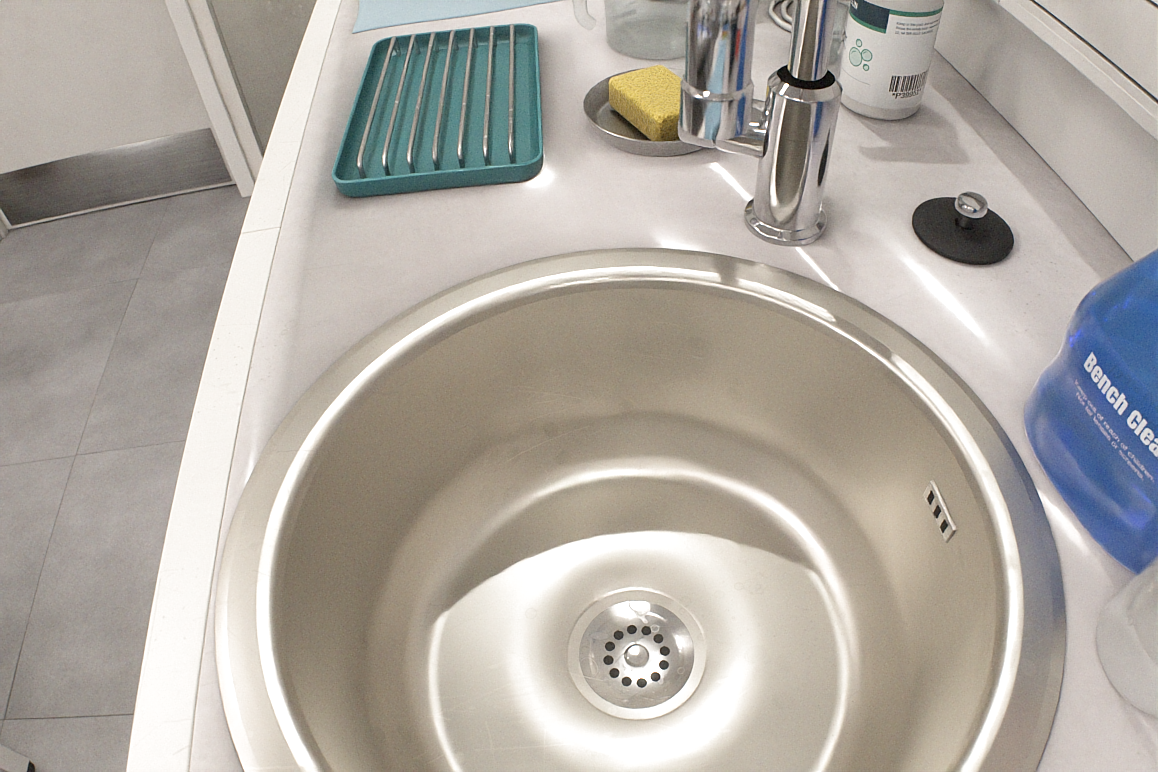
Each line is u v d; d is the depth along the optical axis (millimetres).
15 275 1998
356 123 580
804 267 460
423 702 449
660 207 505
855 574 476
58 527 1431
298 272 479
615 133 562
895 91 547
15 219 2122
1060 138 508
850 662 454
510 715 445
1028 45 521
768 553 508
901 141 551
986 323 424
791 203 455
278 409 405
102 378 1703
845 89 572
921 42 518
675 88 551
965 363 405
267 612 325
